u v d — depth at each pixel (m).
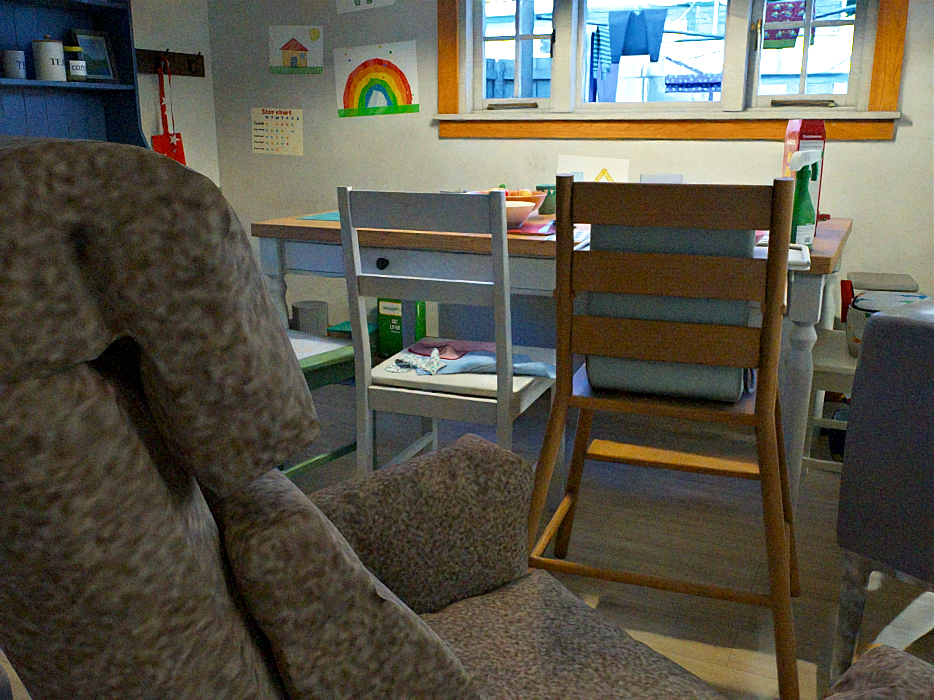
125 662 0.419
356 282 1.973
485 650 0.929
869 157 3.079
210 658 0.449
